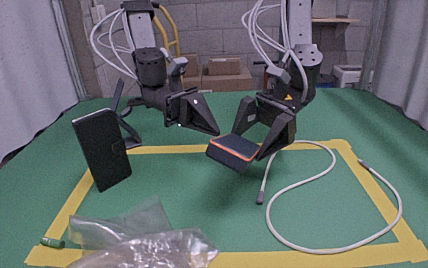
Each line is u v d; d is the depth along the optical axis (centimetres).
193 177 55.6
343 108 83.6
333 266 35.0
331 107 84.8
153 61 48.6
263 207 46.6
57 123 86.8
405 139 64.0
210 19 206.5
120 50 61.2
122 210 47.9
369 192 47.7
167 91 52.4
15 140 71.3
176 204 48.6
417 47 71.4
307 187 50.6
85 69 106.0
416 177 50.2
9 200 51.3
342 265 34.9
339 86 210.6
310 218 43.5
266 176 53.6
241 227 42.8
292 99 49.2
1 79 64.5
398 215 41.1
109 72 119.8
